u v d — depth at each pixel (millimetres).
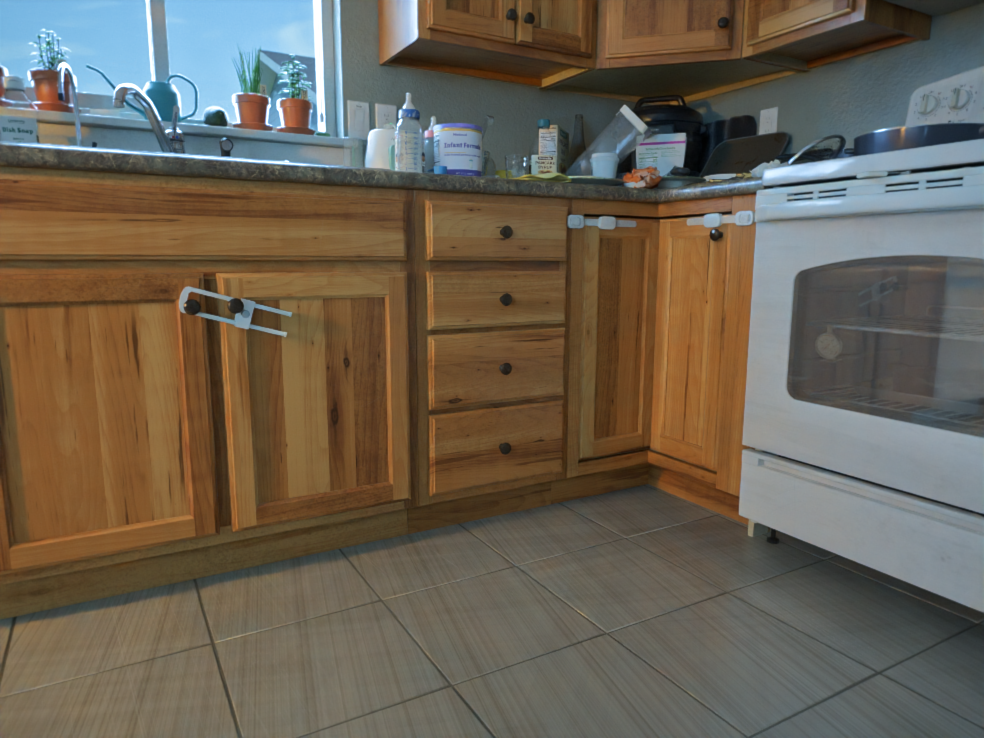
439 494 1712
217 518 1450
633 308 1969
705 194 1767
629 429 2027
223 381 1419
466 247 1645
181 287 1348
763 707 1097
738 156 2357
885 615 1382
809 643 1281
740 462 1765
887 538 1382
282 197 1420
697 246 1845
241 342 1419
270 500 1503
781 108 2265
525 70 2255
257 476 1482
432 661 1223
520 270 1753
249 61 1923
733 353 1757
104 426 1322
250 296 1415
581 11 2063
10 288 1211
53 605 1400
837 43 1969
